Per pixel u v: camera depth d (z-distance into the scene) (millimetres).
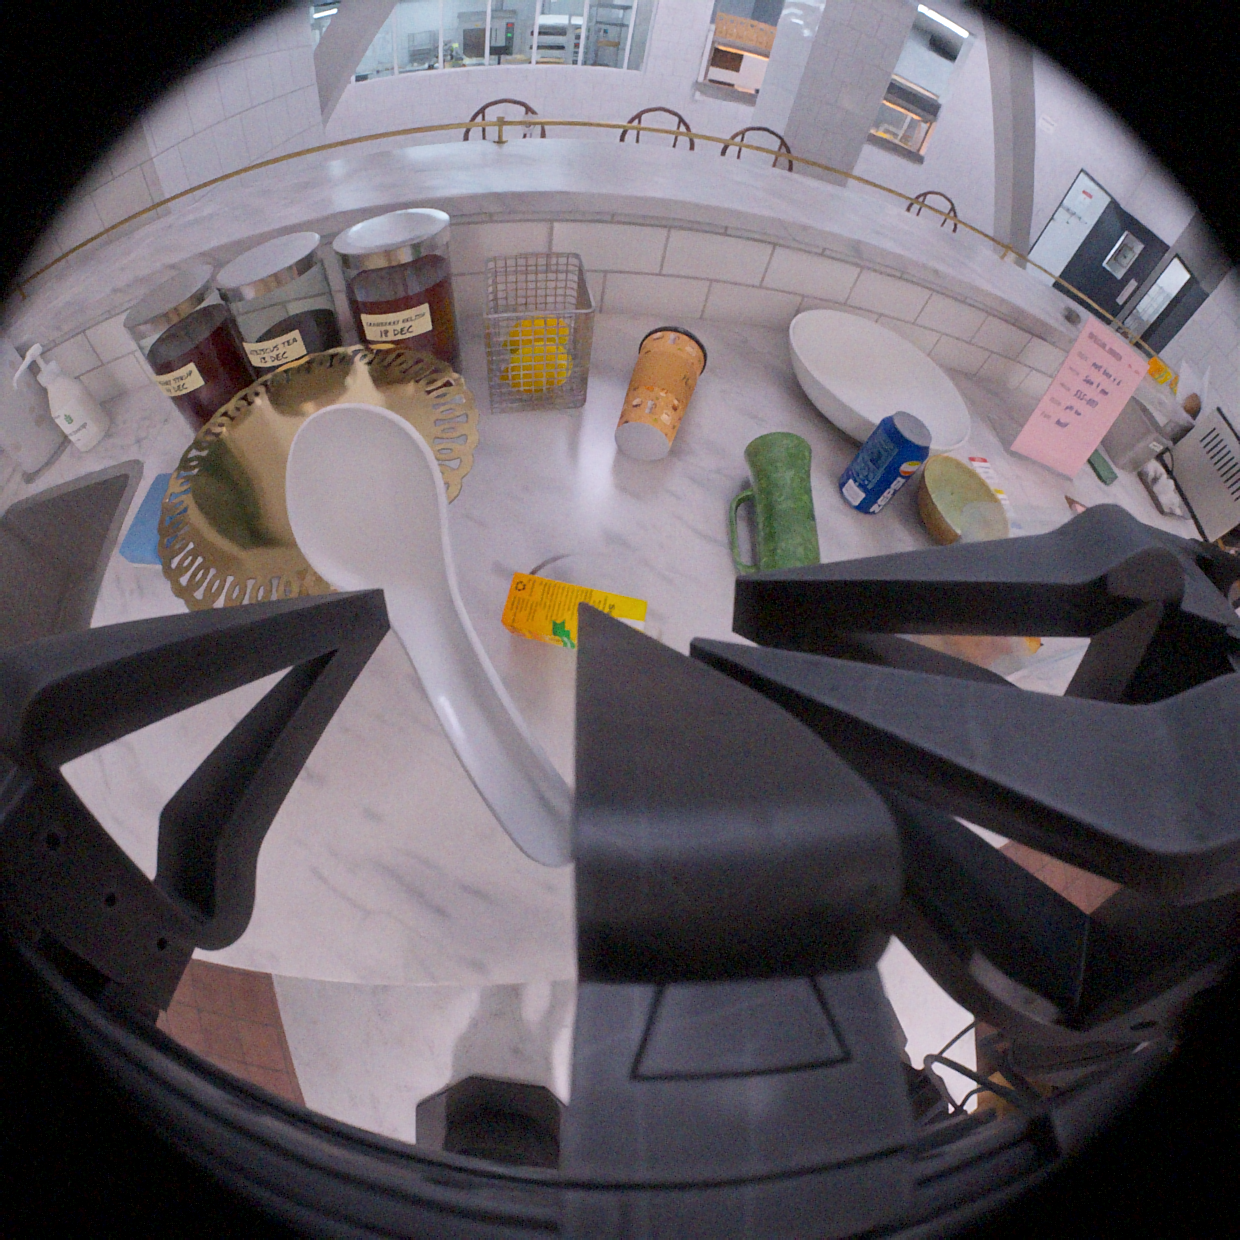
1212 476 721
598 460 488
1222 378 842
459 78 2062
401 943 284
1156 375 760
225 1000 778
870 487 469
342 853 304
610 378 547
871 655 72
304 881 289
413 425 341
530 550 433
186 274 296
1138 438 682
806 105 1399
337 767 331
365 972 269
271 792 64
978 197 3030
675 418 463
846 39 1013
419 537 118
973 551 65
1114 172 2056
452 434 341
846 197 622
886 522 514
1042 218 3022
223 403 396
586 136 2763
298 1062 323
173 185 417
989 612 60
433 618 105
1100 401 521
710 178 519
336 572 111
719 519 477
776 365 612
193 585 262
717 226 497
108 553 359
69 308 295
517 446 483
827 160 1686
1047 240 3799
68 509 403
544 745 365
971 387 717
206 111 383
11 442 304
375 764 338
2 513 341
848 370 619
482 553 425
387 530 118
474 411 354
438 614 105
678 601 432
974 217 3274
